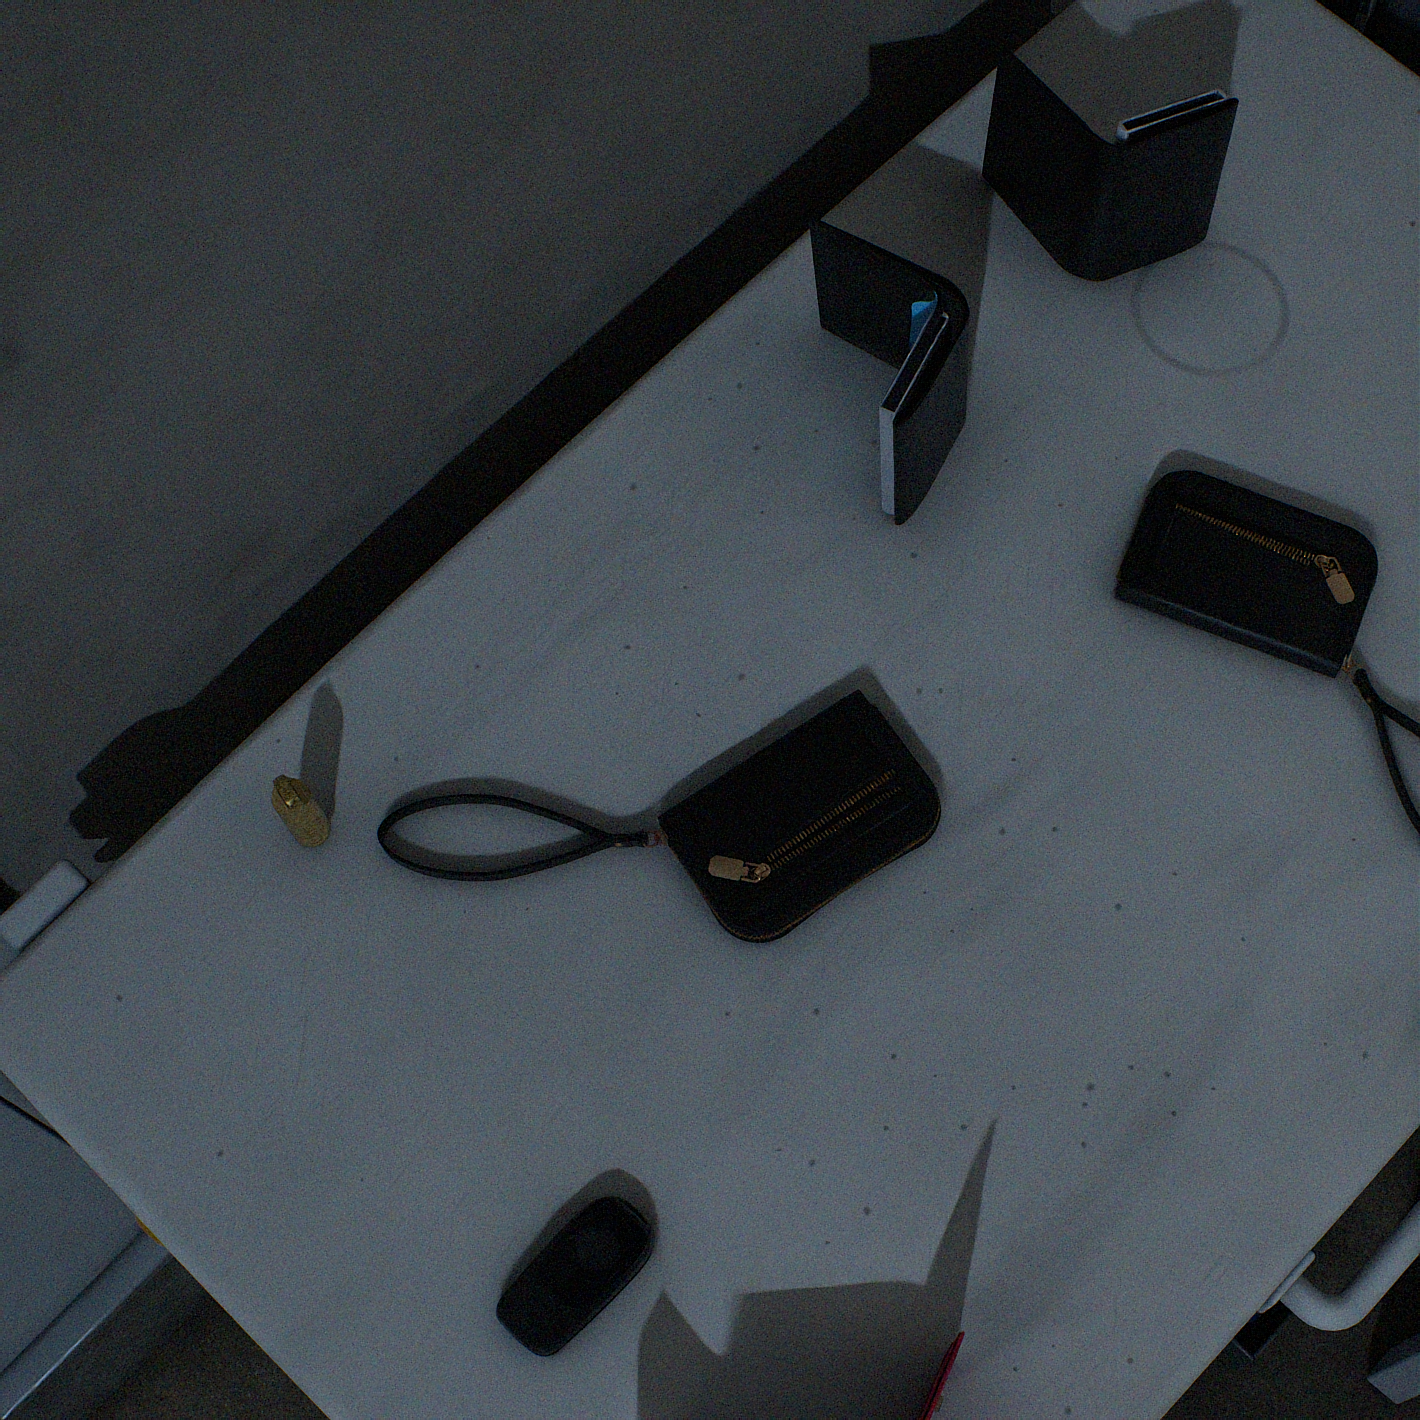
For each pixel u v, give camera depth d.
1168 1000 1.035
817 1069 1.024
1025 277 1.144
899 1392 0.983
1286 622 1.072
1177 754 1.070
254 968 1.035
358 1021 1.028
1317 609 1.074
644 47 1.097
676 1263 0.998
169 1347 1.843
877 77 1.311
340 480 1.170
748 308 1.137
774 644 1.084
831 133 1.318
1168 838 1.058
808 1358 0.987
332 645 1.291
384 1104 1.017
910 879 1.051
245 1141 1.012
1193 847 1.057
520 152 1.081
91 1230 1.611
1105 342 1.134
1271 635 1.069
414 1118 1.016
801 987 1.035
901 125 1.382
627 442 1.114
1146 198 1.090
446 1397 0.980
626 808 1.059
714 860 1.034
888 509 1.100
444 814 1.057
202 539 1.105
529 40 1.019
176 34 0.834
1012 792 1.063
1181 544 1.076
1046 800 1.062
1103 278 1.131
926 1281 0.997
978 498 1.107
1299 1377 1.848
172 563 1.099
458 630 1.084
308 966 1.035
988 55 1.404
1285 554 1.081
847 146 1.347
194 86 0.864
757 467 1.111
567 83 1.069
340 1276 0.995
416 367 1.149
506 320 1.186
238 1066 1.022
